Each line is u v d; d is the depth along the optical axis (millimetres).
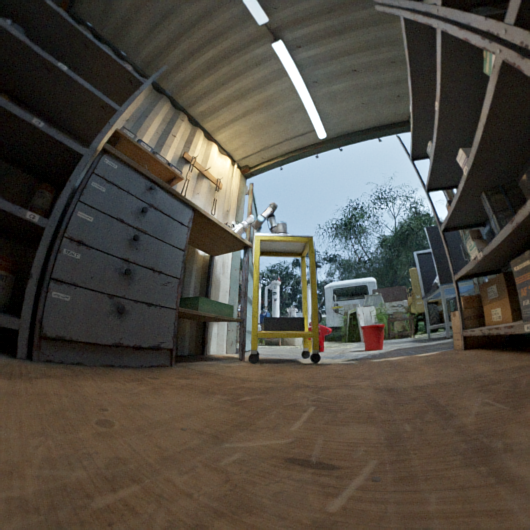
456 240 2333
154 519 78
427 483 102
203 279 1794
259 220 1690
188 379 666
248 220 1783
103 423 219
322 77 1371
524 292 411
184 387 550
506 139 397
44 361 410
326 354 1930
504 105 288
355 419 320
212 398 473
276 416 368
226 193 2300
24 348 357
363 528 74
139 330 770
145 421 272
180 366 929
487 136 432
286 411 398
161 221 951
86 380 397
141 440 207
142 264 833
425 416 260
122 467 134
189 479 146
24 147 447
